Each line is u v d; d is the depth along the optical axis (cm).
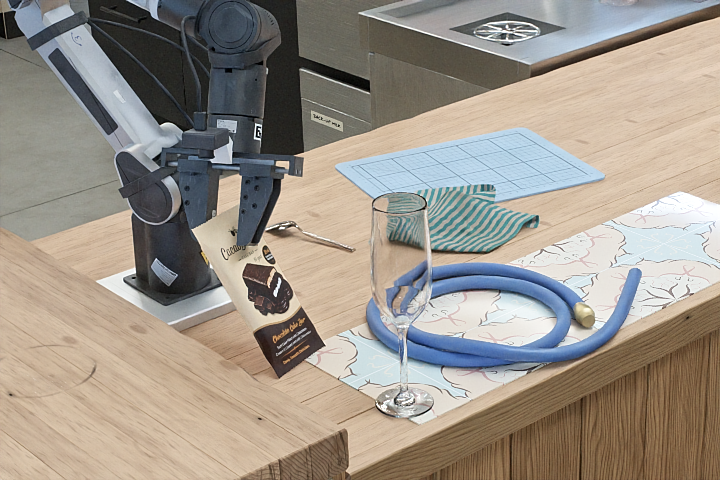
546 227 195.5
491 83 257.6
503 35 273.0
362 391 159.6
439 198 203.5
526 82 245.9
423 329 171.4
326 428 144.0
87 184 446.6
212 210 164.7
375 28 276.4
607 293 177.9
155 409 148.1
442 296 178.6
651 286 179.2
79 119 496.4
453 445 154.5
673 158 214.9
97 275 187.1
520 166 213.2
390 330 171.5
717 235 191.2
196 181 163.9
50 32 171.3
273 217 201.1
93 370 155.3
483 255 188.6
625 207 200.3
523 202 202.8
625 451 174.9
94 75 172.4
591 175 209.4
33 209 431.4
